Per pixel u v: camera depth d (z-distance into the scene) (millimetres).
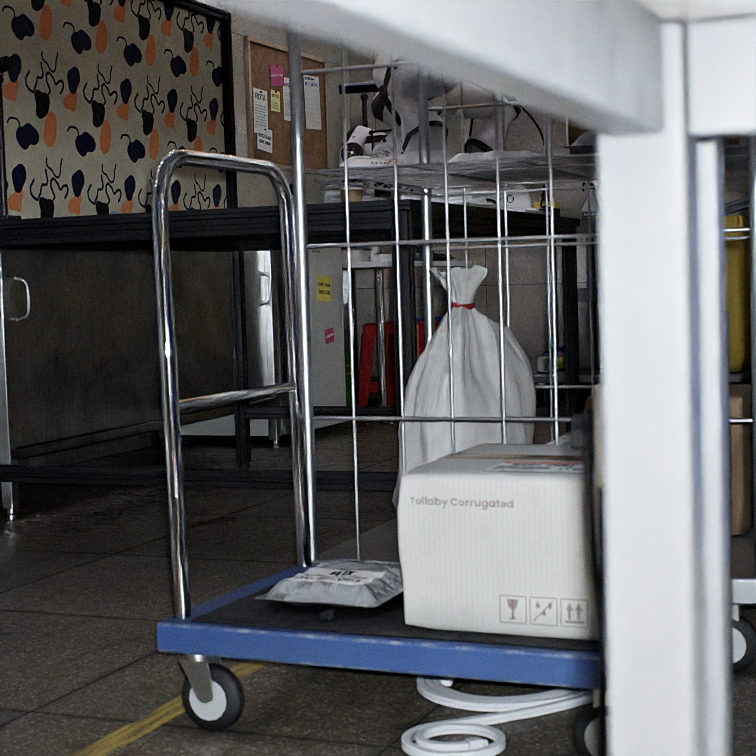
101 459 5626
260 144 6967
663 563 667
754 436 2314
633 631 675
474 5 400
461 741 2087
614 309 667
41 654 2656
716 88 650
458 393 2662
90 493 4710
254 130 6917
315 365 6098
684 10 625
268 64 7058
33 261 4324
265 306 5799
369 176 2536
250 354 5677
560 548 1966
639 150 657
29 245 3959
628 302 664
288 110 7261
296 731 2157
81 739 2148
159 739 2138
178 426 2159
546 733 2111
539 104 521
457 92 4266
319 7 322
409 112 3810
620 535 674
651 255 659
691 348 663
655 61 631
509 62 430
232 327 5183
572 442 1270
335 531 3862
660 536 667
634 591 673
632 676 677
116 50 4481
